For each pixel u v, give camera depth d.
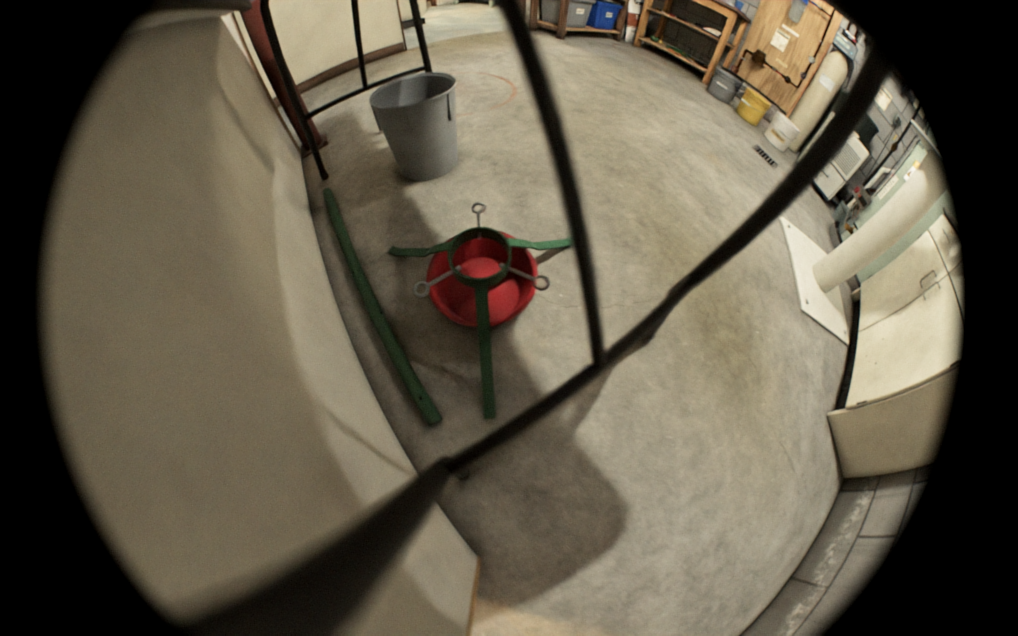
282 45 0.855
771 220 0.179
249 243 0.289
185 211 0.153
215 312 0.174
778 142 1.069
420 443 0.481
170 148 0.120
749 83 1.264
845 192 0.921
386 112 0.526
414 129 0.580
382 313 0.569
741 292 0.620
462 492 0.444
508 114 0.928
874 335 0.342
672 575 0.332
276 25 0.703
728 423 0.477
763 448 0.436
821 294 0.611
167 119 0.103
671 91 1.203
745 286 0.628
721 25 1.048
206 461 0.091
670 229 0.700
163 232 0.115
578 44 1.511
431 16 2.248
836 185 0.757
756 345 0.553
